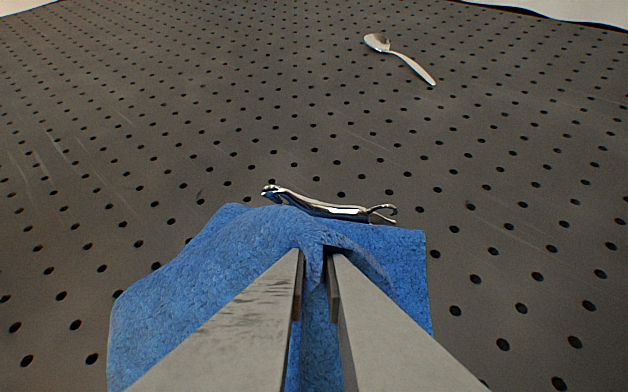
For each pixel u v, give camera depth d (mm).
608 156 241
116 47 449
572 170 233
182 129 299
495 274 181
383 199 225
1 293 191
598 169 232
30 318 179
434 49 384
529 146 254
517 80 324
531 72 333
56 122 321
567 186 223
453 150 256
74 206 238
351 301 71
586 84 311
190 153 274
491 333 160
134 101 341
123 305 147
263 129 291
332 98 321
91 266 201
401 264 174
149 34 476
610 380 143
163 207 232
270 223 118
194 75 375
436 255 197
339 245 100
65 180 259
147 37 468
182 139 288
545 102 294
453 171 243
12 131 314
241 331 57
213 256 131
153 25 502
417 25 439
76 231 221
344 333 63
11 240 219
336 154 261
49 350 167
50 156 282
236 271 121
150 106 332
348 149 265
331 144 271
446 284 179
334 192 232
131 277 194
